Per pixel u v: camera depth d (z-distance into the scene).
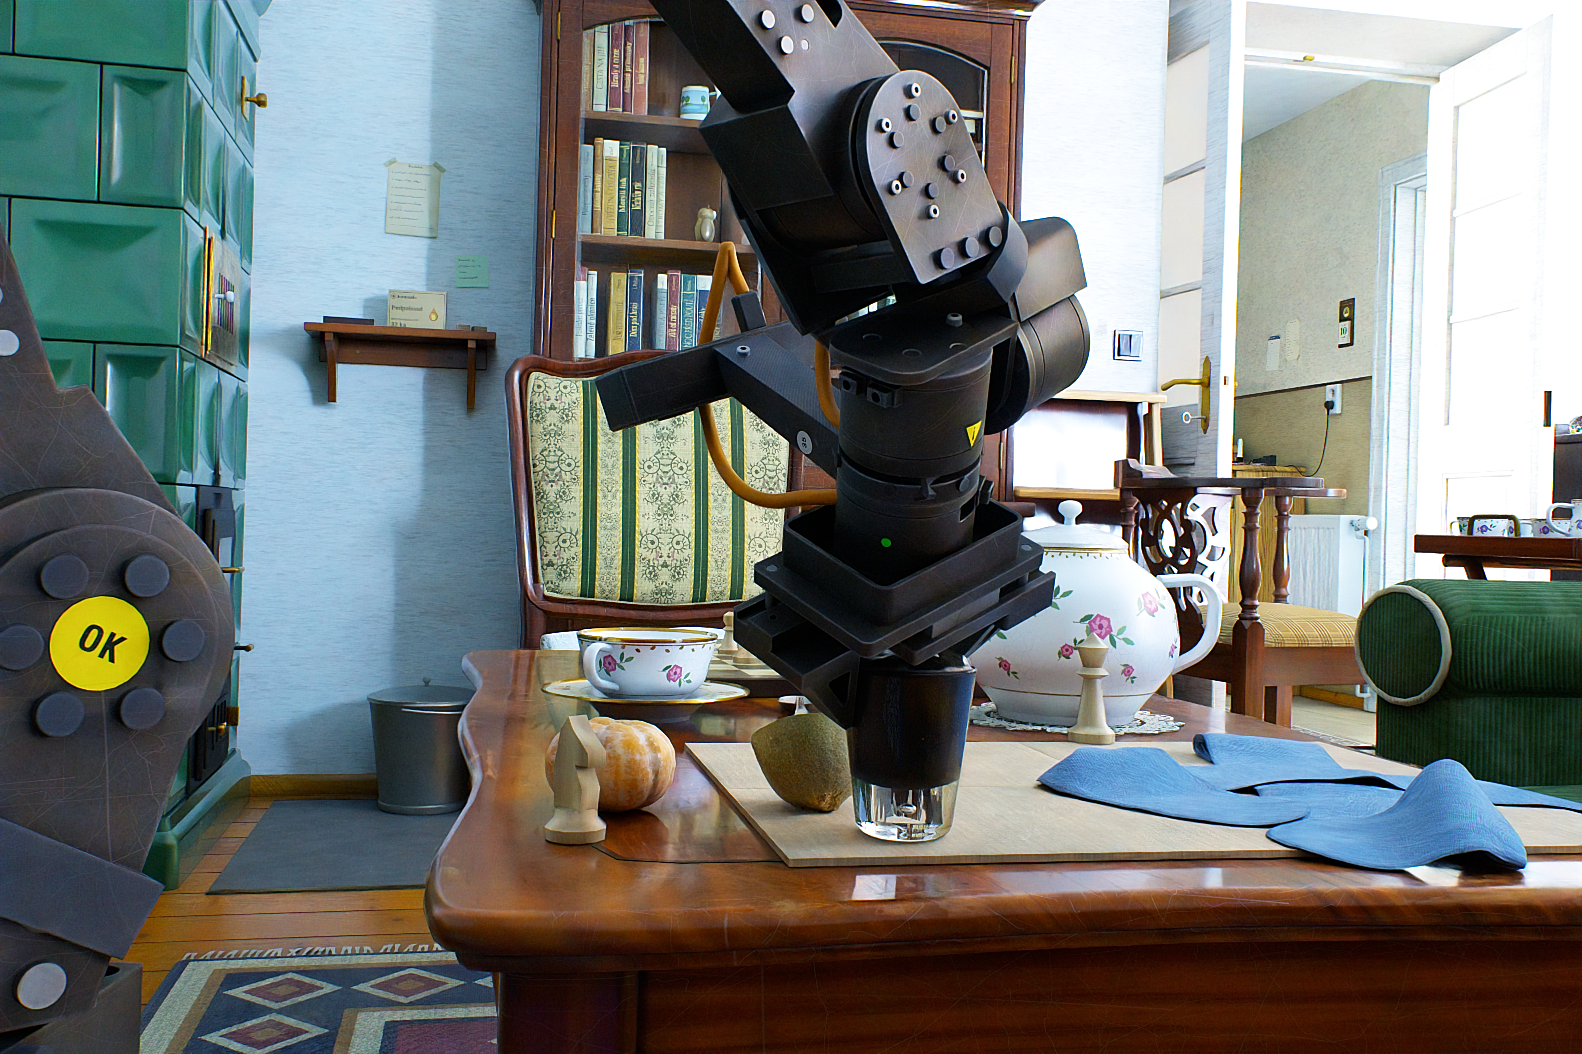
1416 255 5.564
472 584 3.484
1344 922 0.579
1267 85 5.856
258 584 3.386
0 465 0.330
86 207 2.525
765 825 0.645
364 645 3.434
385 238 3.443
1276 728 1.048
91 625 0.320
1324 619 3.077
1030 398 0.579
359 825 3.067
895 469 0.555
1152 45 3.836
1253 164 6.614
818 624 0.578
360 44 3.431
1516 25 4.052
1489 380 4.113
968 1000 0.588
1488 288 4.132
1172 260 3.933
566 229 3.214
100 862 0.320
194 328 2.698
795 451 2.239
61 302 2.524
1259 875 0.596
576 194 3.219
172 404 2.552
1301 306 6.188
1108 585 0.997
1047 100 3.776
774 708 1.073
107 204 2.533
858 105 0.510
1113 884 0.573
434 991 2.006
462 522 3.479
